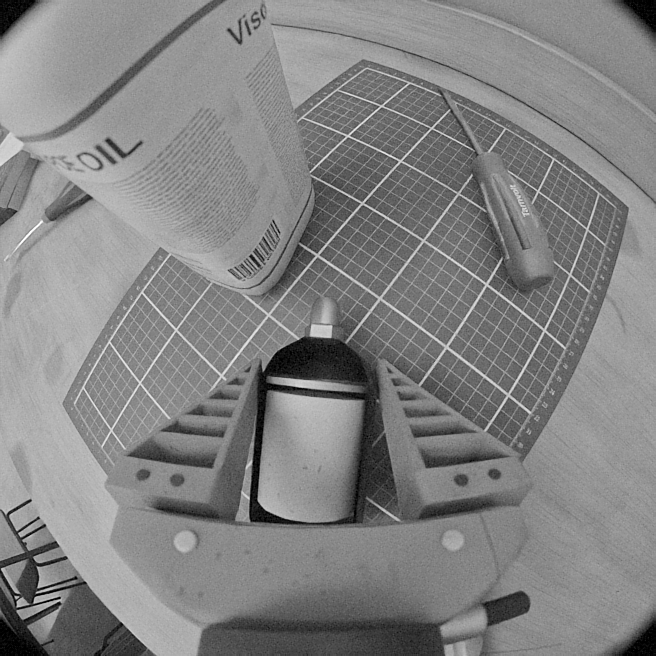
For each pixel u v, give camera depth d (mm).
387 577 50
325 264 191
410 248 187
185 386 186
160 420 184
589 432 148
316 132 218
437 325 174
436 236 186
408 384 129
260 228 136
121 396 191
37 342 221
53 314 223
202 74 62
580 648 102
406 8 184
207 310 195
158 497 69
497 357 166
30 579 583
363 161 205
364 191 199
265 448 129
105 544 171
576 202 178
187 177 81
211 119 75
